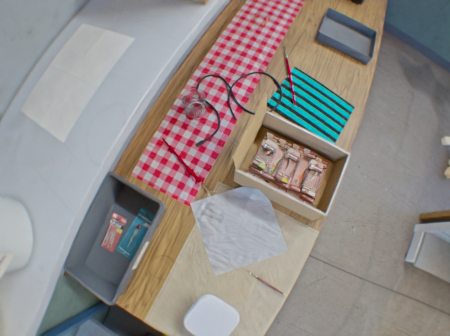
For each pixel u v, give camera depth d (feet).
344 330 4.740
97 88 1.028
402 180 5.603
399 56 6.559
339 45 3.152
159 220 2.580
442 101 6.196
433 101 6.185
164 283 2.544
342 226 5.367
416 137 5.887
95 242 2.631
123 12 1.146
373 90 6.213
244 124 2.978
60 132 0.980
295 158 2.656
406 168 5.677
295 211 2.656
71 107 1.008
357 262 5.153
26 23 0.897
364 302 4.898
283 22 3.368
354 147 5.815
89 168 0.941
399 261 5.106
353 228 5.350
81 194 0.916
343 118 2.984
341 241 5.285
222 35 3.299
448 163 5.699
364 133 5.904
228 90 3.082
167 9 1.139
